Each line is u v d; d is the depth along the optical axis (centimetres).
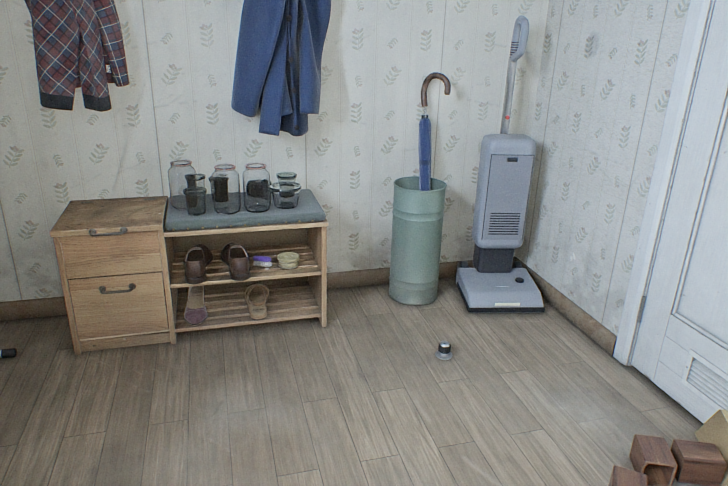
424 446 154.3
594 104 200.1
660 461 140.8
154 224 180.3
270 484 140.4
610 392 179.0
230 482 140.6
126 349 194.0
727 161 151.9
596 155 201.1
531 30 224.1
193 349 195.1
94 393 171.5
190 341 199.7
